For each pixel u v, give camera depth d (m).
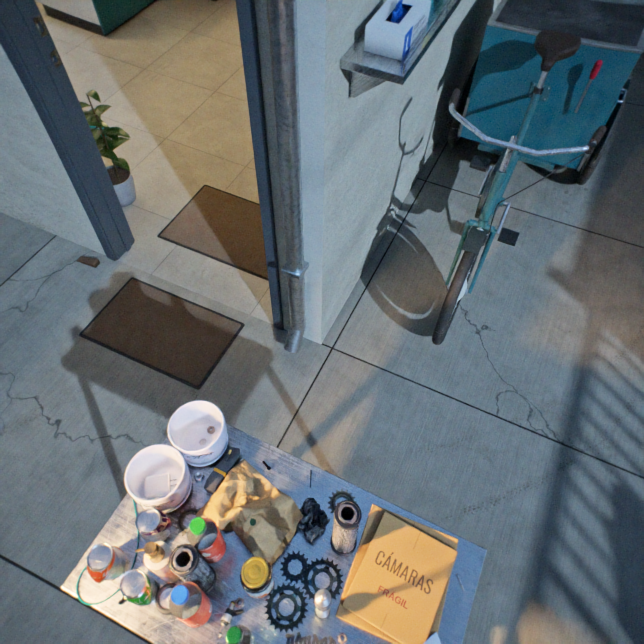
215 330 2.649
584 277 2.891
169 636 1.174
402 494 2.201
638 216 3.165
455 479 2.241
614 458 2.308
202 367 2.526
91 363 2.538
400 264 2.928
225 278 2.852
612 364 2.578
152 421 2.371
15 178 2.731
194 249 2.965
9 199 2.935
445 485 2.226
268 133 1.753
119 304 2.733
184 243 2.984
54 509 2.152
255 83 1.614
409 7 1.629
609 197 3.258
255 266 2.896
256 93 1.640
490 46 2.667
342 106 1.713
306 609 1.200
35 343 2.598
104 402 2.422
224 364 2.544
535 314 2.743
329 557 1.267
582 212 3.181
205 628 1.182
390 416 2.400
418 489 2.214
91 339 2.612
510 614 1.962
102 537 1.287
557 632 1.937
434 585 1.211
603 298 2.810
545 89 2.698
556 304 2.782
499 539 2.108
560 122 2.790
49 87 2.160
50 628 1.925
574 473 2.266
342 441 2.328
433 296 2.802
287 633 1.178
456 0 1.761
